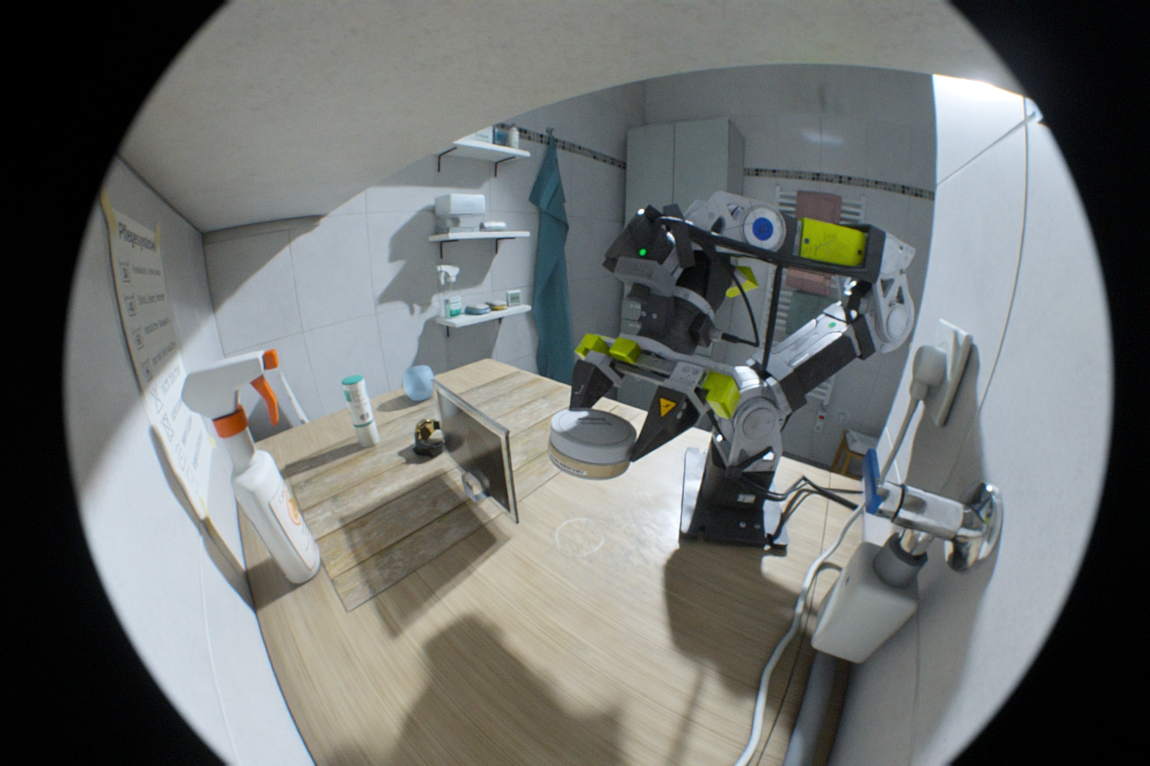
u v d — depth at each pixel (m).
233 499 0.320
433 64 0.166
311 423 0.544
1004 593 0.070
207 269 0.540
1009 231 0.115
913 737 0.071
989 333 0.146
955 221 0.208
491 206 1.246
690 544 0.345
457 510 0.383
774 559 0.314
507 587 0.292
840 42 0.105
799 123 1.368
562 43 0.157
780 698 0.177
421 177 0.979
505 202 1.292
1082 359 0.054
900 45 0.084
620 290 2.157
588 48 0.164
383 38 0.121
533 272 1.532
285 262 0.721
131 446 0.105
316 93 0.158
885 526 0.268
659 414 0.248
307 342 0.838
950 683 0.073
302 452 0.457
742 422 0.332
